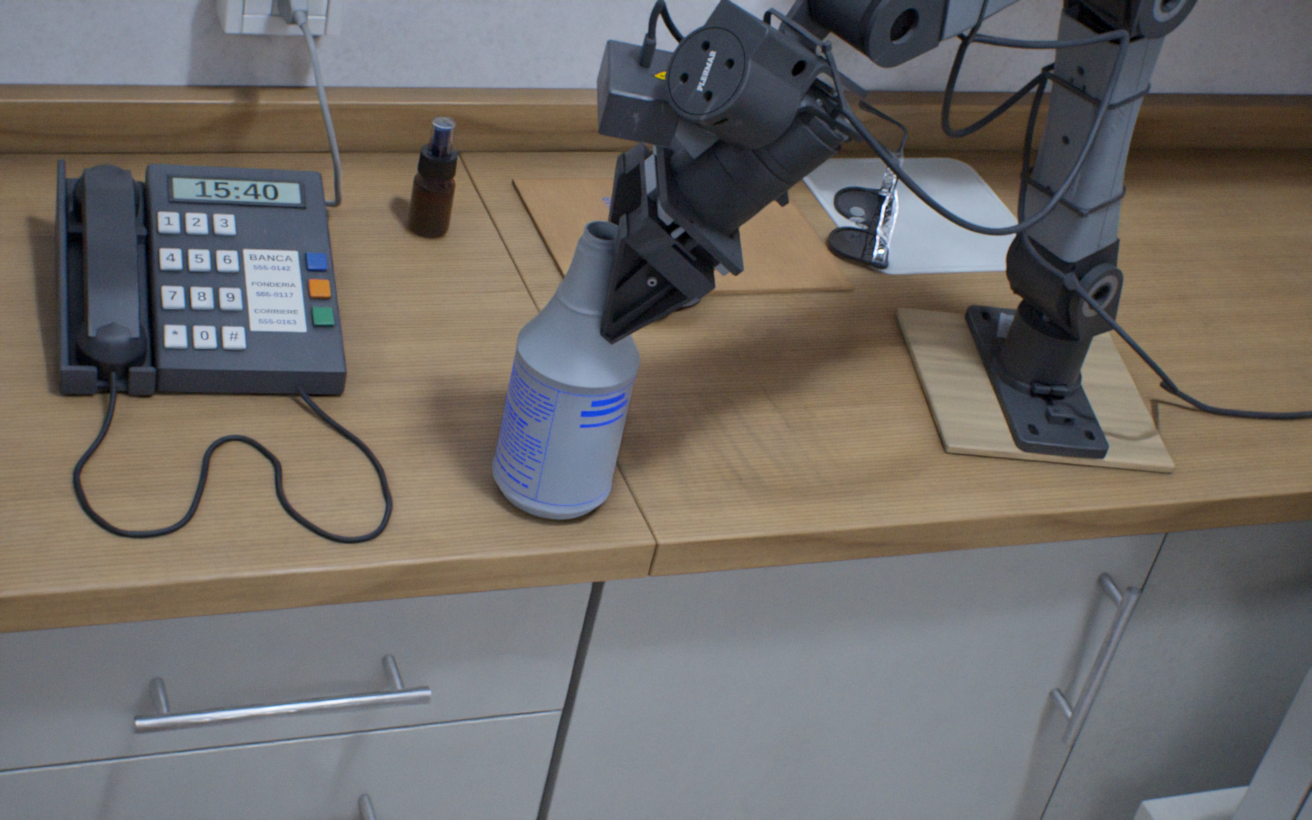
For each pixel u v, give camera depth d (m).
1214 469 1.662
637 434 1.551
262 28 1.681
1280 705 1.888
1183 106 2.089
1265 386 1.780
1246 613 1.783
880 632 1.627
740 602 1.551
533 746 1.573
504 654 1.500
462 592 1.420
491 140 1.839
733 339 1.679
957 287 1.814
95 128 1.704
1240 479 1.658
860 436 1.604
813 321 1.725
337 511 1.414
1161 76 2.094
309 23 1.692
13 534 1.334
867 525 1.516
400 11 1.765
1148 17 1.415
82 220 1.554
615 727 1.591
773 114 1.238
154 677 1.401
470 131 1.826
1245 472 1.667
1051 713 1.769
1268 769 1.660
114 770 1.442
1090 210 1.537
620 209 1.370
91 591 1.310
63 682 1.376
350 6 1.747
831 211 1.877
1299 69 2.151
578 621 1.505
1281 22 2.103
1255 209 2.047
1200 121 2.108
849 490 1.545
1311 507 1.679
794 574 1.552
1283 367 1.812
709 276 1.324
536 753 1.579
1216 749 1.897
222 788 1.488
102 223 1.504
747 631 1.573
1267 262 1.963
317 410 1.487
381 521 1.414
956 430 1.620
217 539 1.368
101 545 1.342
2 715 1.376
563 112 1.846
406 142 1.811
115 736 1.422
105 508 1.371
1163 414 1.713
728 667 1.592
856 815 1.766
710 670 1.587
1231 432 1.711
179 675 1.407
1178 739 1.867
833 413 1.622
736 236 1.342
